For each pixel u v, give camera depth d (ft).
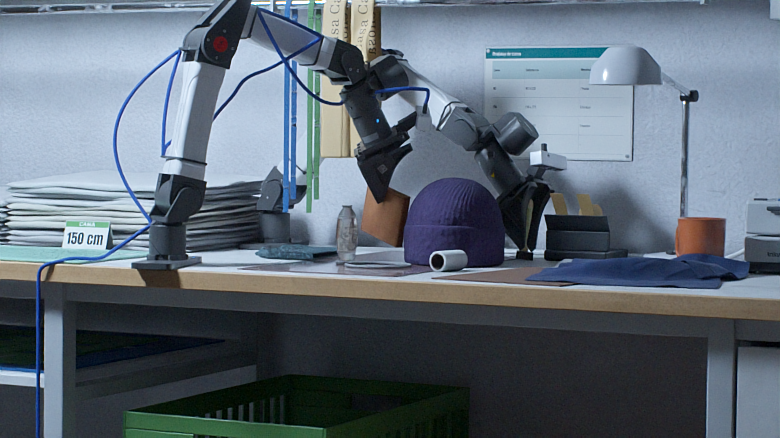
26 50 13.671
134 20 13.264
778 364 8.889
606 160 11.790
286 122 11.781
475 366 12.234
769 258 10.364
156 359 11.762
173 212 10.347
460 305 9.604
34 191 12.084
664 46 11.610
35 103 13.654
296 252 11.040
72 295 10.632
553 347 11.996
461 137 11.478
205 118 10.475
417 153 12.357
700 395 11.592
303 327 12.771
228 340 12.747
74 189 11.932
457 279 9.647
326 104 10.737
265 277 9.947
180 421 10.651
